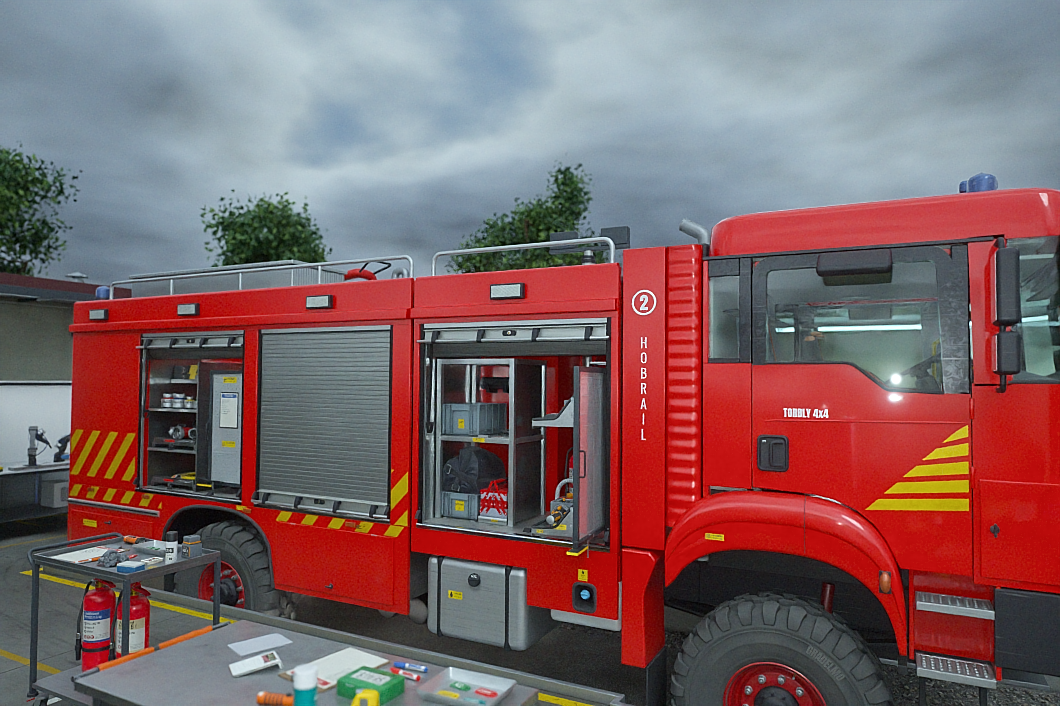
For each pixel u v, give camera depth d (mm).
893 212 3546
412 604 5490
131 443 6217
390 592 4839
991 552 3286
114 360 6368
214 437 5917
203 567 5831
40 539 7813
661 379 4050
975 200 3386
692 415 3956
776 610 3756
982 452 3330
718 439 3900
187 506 5828
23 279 9420
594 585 4175
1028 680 3872
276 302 5453
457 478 4918
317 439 5237
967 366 3373
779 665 3748
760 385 3809
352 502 5027
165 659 2550
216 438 5905
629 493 4116
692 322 3970
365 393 5041
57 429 8965
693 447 3944
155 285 6556
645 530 4064
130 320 6280
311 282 5945
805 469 3688
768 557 4385
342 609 7074
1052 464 3204
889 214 3553
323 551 5128
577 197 32635
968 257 3384
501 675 4284
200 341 5793
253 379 5541
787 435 3735
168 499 5964
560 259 32550
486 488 4859
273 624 5168
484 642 4561
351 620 6755
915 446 3459
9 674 4277
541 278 4403
